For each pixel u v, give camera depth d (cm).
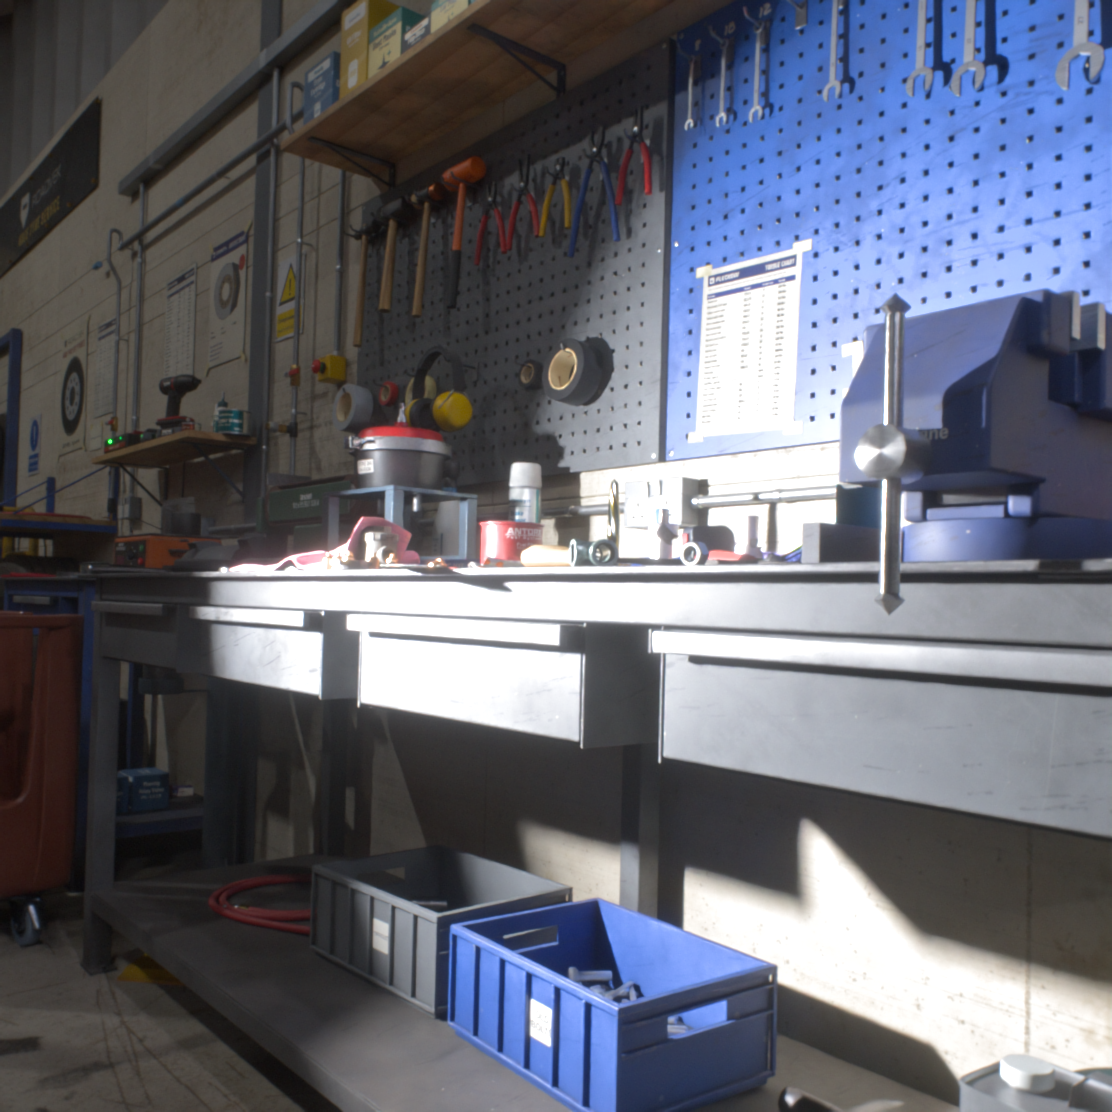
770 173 175.6
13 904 250.8
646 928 169.9
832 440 164.5
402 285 264.9
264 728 323.8
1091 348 78.8
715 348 183.6
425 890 213.7
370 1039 160.5
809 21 170.5
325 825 274.1
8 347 599.9
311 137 258.3
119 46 479.2
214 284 364.6
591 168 207.3
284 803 311.6
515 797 226.8
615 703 113.1
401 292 265.1
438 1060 153.8
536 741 222.0
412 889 211.6
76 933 260.7
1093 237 135.0
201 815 319.1
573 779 212.5
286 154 325.5
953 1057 148.6
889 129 158.4
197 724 365.2
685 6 195.4
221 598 184.2
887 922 157.2
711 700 96.6
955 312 78.3
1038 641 73.8
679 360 190.2
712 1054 142.8
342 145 263.2
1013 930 142.6
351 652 158.1
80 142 493.5
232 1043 199.3
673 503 187.0
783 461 174.5
